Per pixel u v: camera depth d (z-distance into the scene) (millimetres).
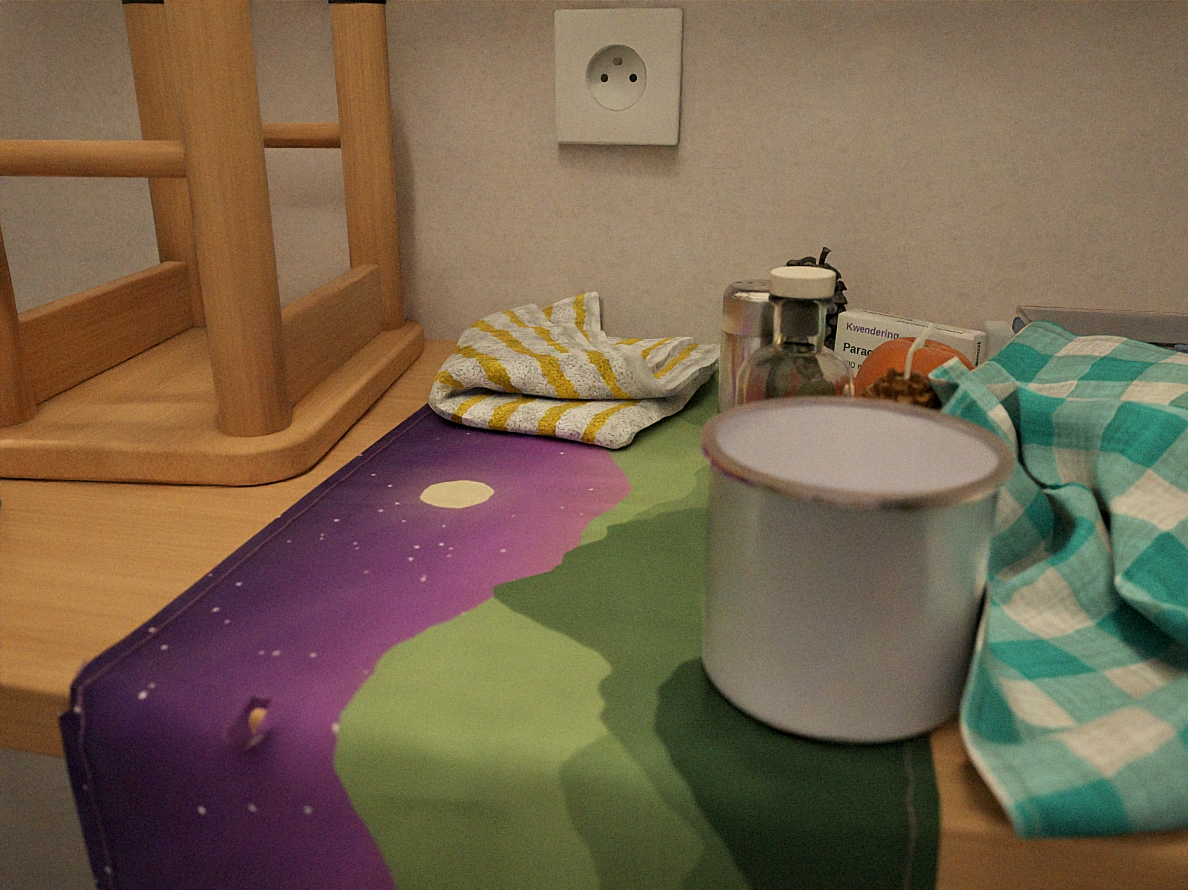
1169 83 589
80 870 1031
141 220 770
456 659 329
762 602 280
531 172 690
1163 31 581
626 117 654
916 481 329
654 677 319
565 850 283
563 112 662
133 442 470
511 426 530
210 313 460
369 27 617
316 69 700
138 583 381
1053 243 631
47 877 1046
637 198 680
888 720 280
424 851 296
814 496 258
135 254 781
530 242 707
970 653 290
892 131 631
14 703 321
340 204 729
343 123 638
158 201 663
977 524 270
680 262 688
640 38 636
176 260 674
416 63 683
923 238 648
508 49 667
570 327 628
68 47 736
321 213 735
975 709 271
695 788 271
